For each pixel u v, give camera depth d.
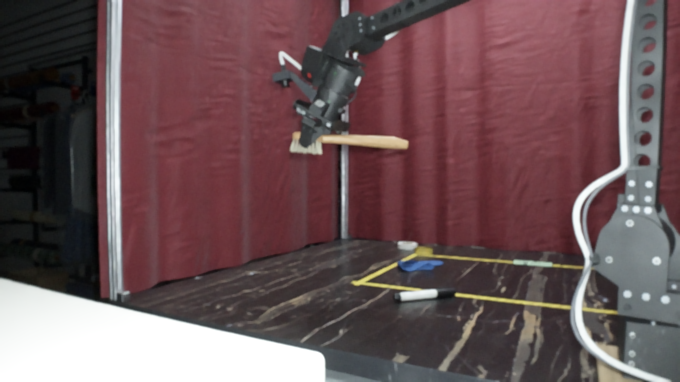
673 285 0.524
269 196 1.361
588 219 1.360
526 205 1.443
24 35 4.023
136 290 0.925
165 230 1.030
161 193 1.018
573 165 1.367
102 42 0.863
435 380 0.562
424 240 1.608
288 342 0.666
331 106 0.844
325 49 0.833
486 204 1.509
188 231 1.068
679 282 0.519
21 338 0.196
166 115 1.022
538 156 1.428
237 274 1.104
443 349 0.627
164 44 1.009
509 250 1.454
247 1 1.243
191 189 1.074
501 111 1.463
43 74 3.226
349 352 0.620
